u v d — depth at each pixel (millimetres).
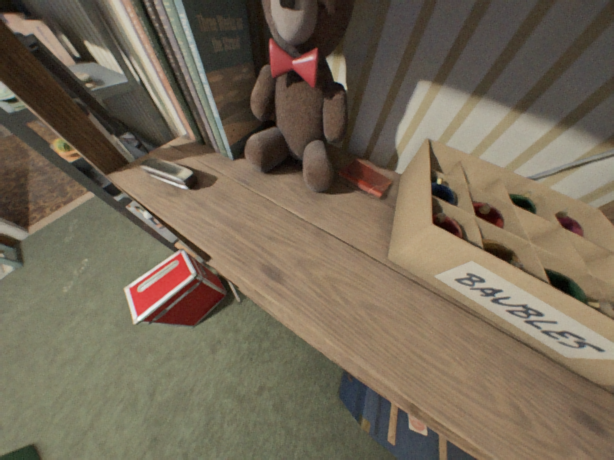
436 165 257
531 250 150
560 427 122
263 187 249
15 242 1278
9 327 977
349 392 853
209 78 191
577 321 116
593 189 202
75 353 955
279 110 222
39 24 510
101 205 1593
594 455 113
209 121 238
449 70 206
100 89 503
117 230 1457
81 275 1209
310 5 126
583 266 146
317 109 205
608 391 140
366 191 262
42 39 529
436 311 168
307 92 191
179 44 173
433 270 168
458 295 171
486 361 146
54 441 755
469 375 139
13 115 381
